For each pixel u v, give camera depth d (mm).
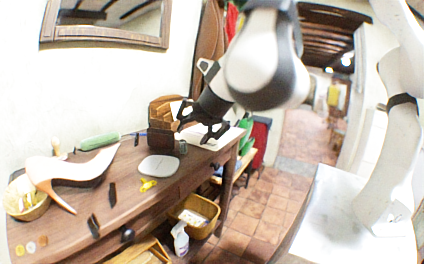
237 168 1071
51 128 338
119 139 516
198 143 551
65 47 316
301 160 2112
